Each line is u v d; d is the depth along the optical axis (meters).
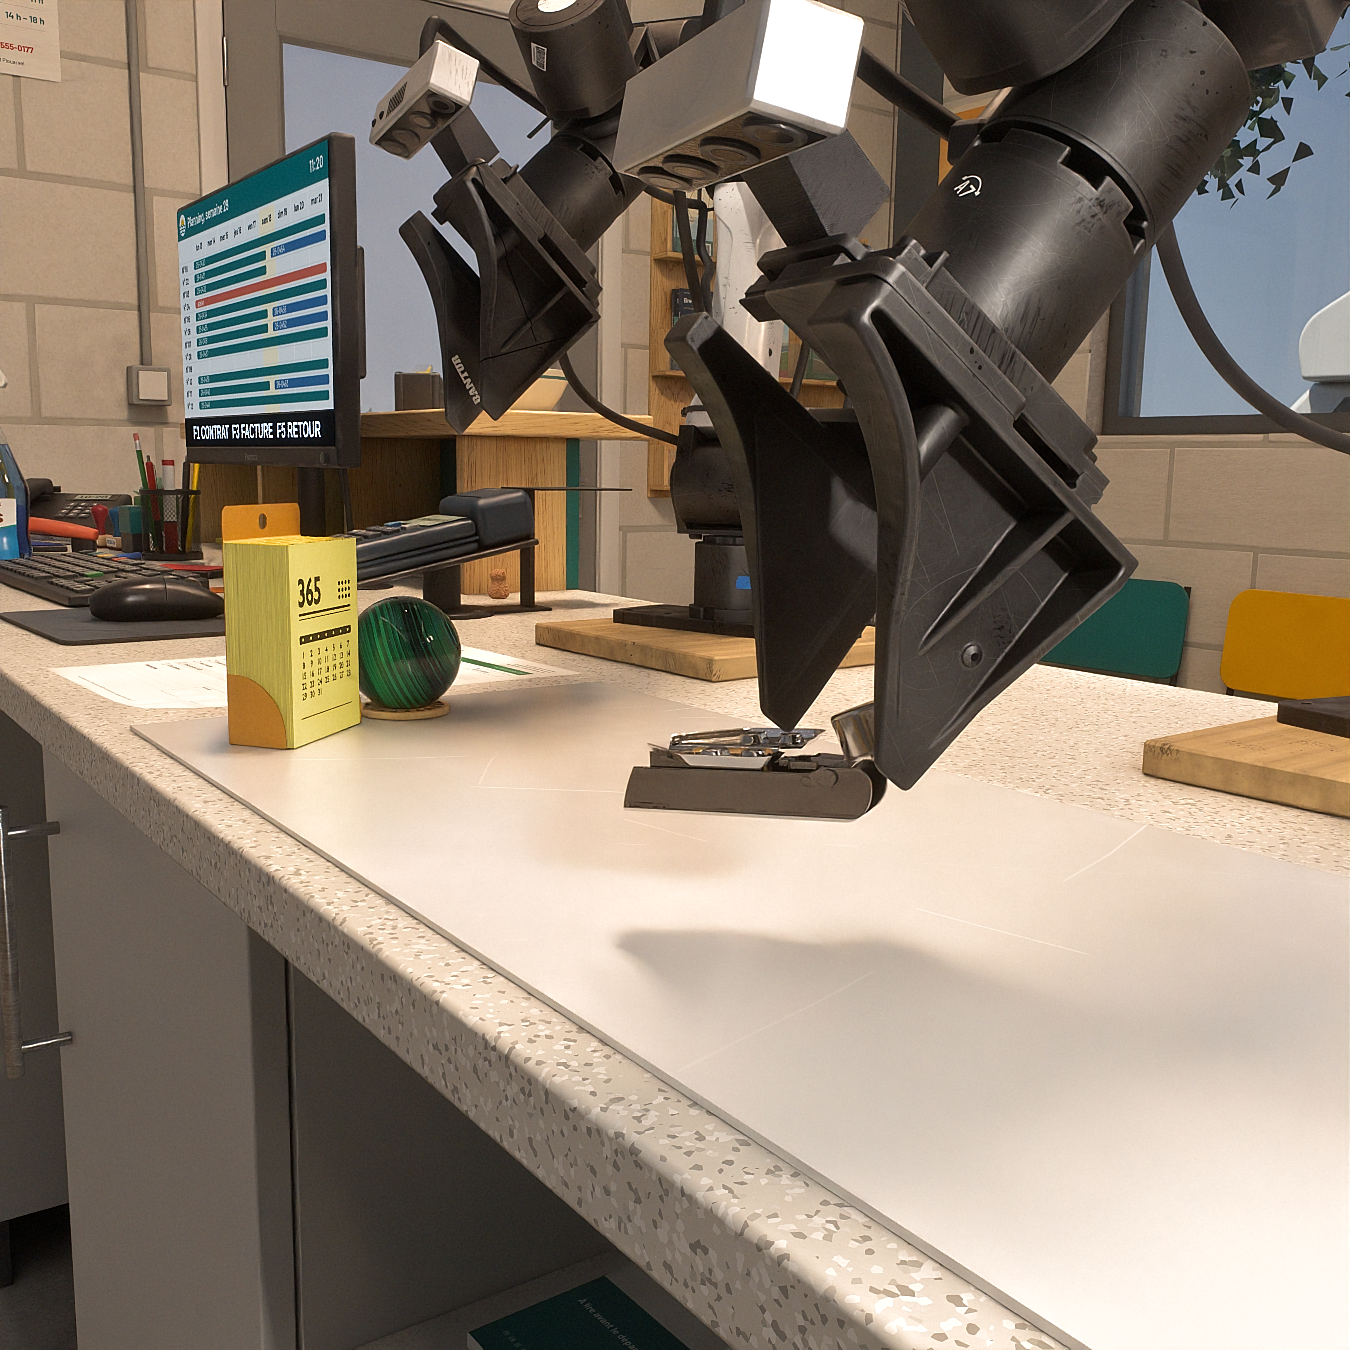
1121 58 0.344
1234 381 0.535
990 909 0.442
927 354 0.298
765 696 0.401
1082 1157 0.283
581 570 3.325
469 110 0.723
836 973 0.384
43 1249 1.821
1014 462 0.317
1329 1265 0.246
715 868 0.481
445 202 0.733
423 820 0.539
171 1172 0.775
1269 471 2.896
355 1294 0.679
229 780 0.600
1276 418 0.551
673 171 0.349
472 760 0.648
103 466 2.651
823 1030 0.345
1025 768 0.662
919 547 0.328
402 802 0.566
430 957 0.398
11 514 1.713
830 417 0.398
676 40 0.783
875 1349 0.232
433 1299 0.707
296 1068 0.643
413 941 0.411
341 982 0.429
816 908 0.440
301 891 0.457
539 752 0.668
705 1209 0.271
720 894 0.452
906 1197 0.266
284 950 0.472
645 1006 0.358
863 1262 0.249
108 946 0.863
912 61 3.624
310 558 0.669
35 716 0.819
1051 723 0.781
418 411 1.494
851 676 0.943
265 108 2.735
